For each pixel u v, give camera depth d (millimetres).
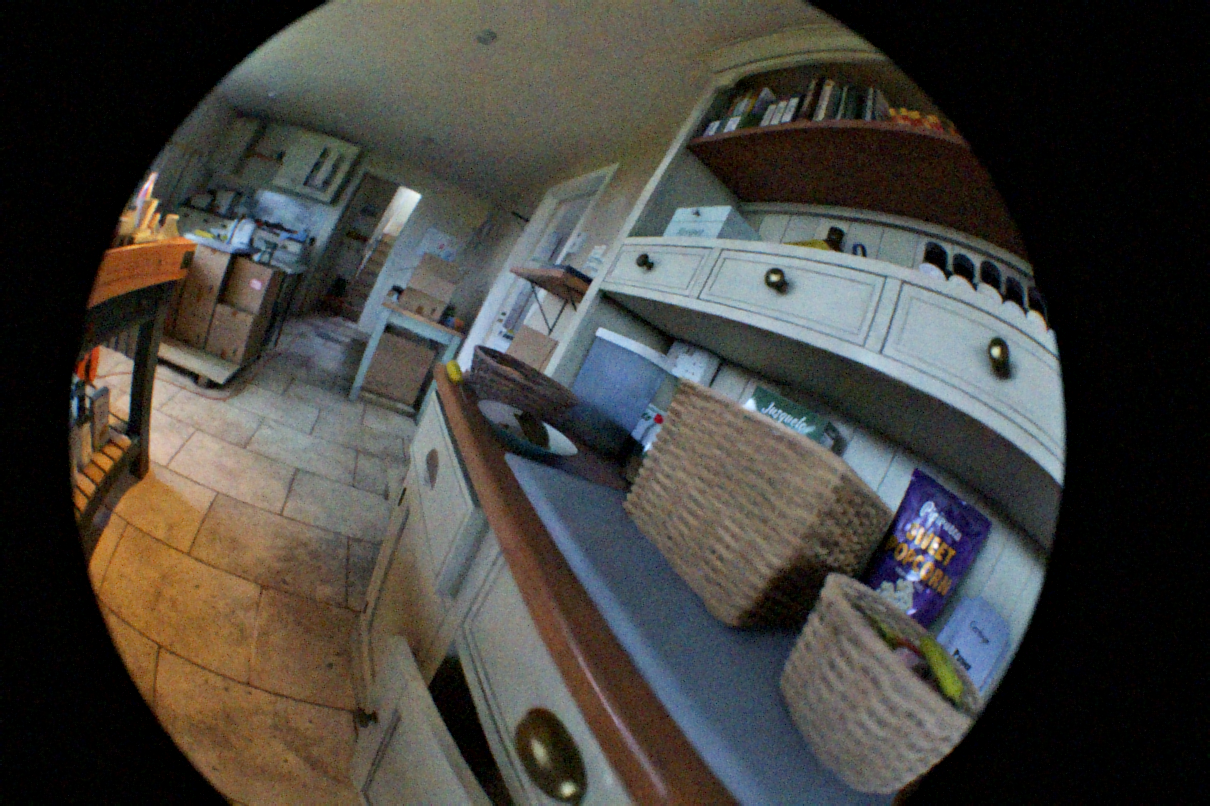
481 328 2824
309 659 843
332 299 5114
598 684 206
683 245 658
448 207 4271
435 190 4107
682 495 412
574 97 1497
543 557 318
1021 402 161
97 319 309
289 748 537
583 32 922
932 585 308
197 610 674
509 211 3515
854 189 551
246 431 1595
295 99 1967
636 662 232
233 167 2509
